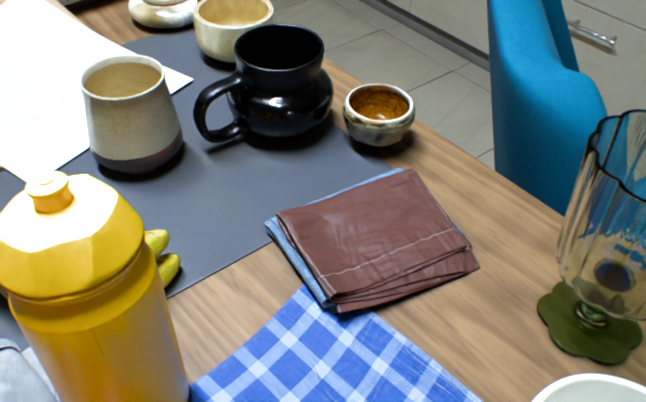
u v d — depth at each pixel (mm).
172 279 472
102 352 297
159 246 445
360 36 2477
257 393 403
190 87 671
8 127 604
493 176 572
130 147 524
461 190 557
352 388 408
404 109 592
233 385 407
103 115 507
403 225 499
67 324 283
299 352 427
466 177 571
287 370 416
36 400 369
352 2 2704
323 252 469
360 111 606
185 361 421
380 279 458
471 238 513
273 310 455
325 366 419
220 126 619
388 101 604
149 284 306
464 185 562
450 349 433
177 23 749
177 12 745
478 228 522
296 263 471
